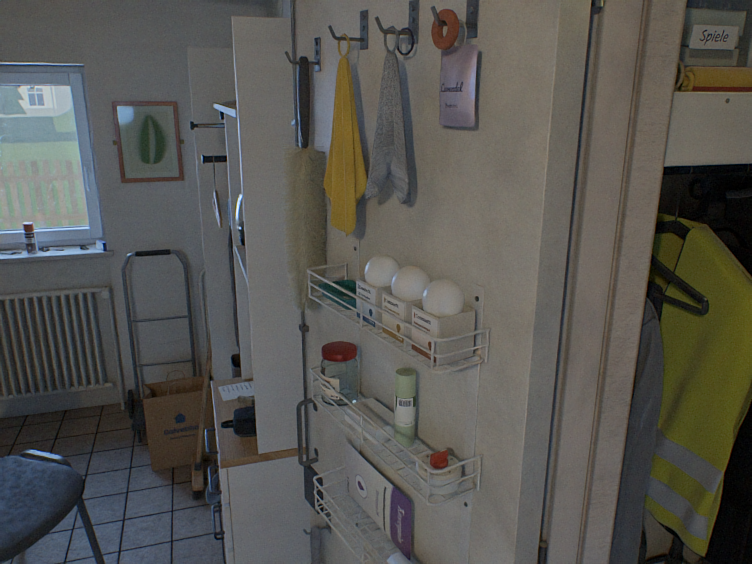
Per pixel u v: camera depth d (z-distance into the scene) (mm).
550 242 756
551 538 933
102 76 3122
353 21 1026
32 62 3014
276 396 1652
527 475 850
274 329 1597
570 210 762
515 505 861
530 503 871
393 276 950
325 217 1224
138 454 3192
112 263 3389
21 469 2246
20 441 3305
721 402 1065
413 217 965
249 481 1700
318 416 1406
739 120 822
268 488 1724
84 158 3339
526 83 726
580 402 874
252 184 1476
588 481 913
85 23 3035
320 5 1112
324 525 1476
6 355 3342
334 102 1024
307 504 1778
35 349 3381
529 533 888
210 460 3144
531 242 758
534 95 718
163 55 3179
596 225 798
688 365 1131
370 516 1207
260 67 1408
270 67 1415
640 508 1006
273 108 1442
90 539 2351
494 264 822
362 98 1039
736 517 1158
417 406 1039
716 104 803
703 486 1131
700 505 1134
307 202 1186
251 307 1561
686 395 1129
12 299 3293
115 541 2573
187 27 3176
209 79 2378
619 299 828
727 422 1070
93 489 2909
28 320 3326
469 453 928
